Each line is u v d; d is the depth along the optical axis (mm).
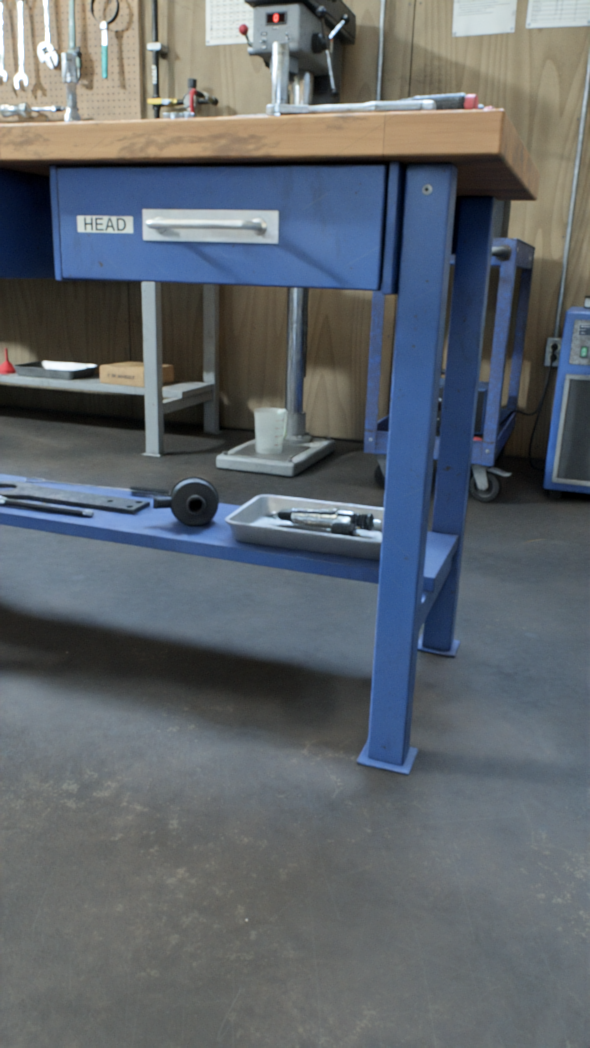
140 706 1317
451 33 2874
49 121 3456
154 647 1522
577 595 1844
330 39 2621
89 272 1097
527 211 2951
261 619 1660
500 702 1367
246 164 1011
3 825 1028
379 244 958
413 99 941
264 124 935
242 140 949
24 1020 765
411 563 1078
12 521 1504
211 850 996
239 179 993
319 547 1336
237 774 1148
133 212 1051
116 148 1004
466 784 1143
